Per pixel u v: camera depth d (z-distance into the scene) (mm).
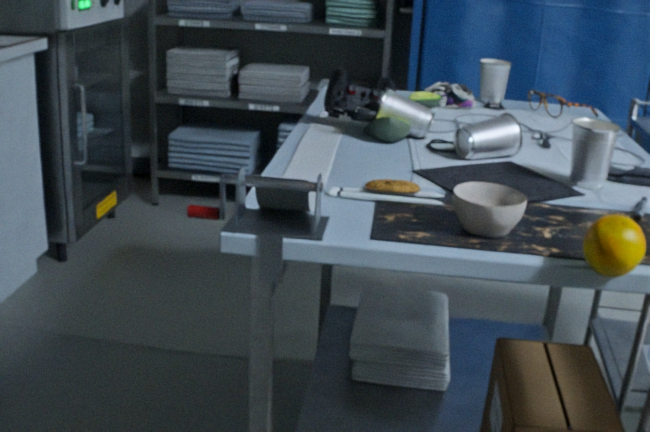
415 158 1282
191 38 3584
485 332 1981
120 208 3364
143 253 2894
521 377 1286
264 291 1024
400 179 1162
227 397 1997
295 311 2503
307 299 2594
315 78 3569
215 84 3250
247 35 3542
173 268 2777
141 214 3305
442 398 1671
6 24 2436
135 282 2643
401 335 1721
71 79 2516
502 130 1274
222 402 1973
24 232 2443
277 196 957
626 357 1796
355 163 1235
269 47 3548
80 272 2692
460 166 1235
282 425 1890
